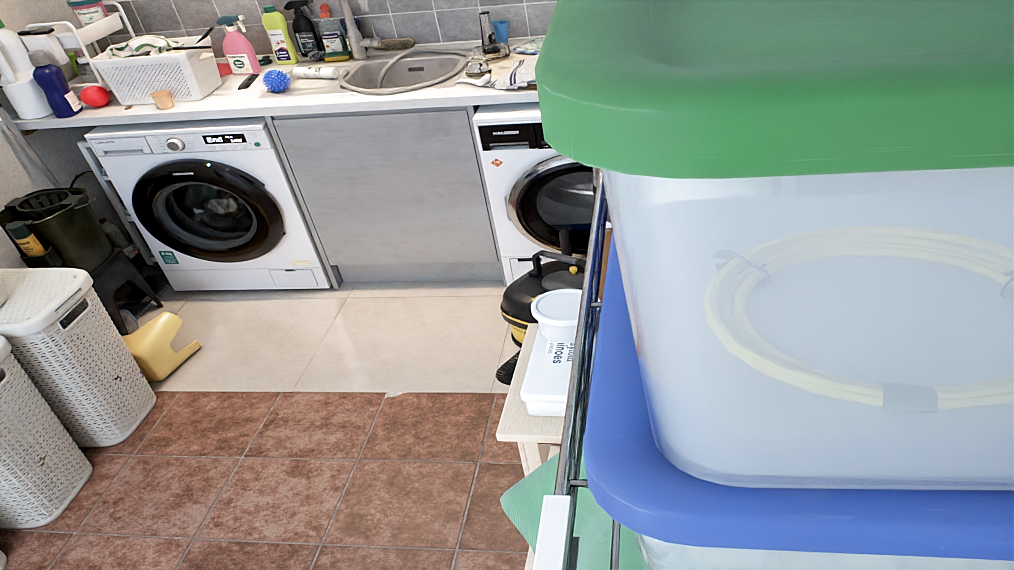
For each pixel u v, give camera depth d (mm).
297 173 2840
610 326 269
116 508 2296
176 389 2751
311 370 2761
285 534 2150
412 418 2494
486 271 3117
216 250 3050
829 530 194
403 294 3121
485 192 2802
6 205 2789
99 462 2472
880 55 130
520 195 2674
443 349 2785
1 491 2136
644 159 125
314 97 2678
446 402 2542
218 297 3248
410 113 2622
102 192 3308
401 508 2186
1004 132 113
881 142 116
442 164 2743
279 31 2964
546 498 360
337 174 2823
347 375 2716
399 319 2974
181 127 2759
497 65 2768
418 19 3024
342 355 2817
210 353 2914
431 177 2785
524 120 2525
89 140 2819
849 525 193
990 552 192
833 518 194
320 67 2839
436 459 2331
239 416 2591
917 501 195
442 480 2258
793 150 119
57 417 2517
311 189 2881
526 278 2578
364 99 2607
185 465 2421
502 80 2535
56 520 2279
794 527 195
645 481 210
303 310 3097
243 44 2913
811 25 148
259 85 2861
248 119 2757
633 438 223
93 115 2767
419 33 3061
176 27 3159
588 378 473
